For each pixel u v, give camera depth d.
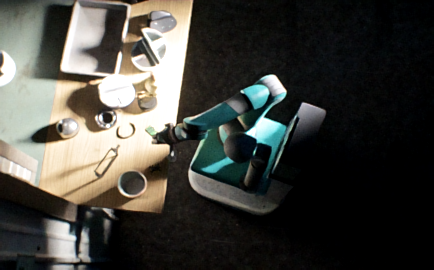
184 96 3.422
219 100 3.416
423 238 3.247
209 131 2.464
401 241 3.245
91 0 2.480
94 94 2.442
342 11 3.524
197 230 3.267
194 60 3.466
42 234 1.951
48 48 2.485
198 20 3.516
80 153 2.392
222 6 3.534
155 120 2.418
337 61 3.460
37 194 1.785
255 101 1.973
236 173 2.427
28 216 1.802
